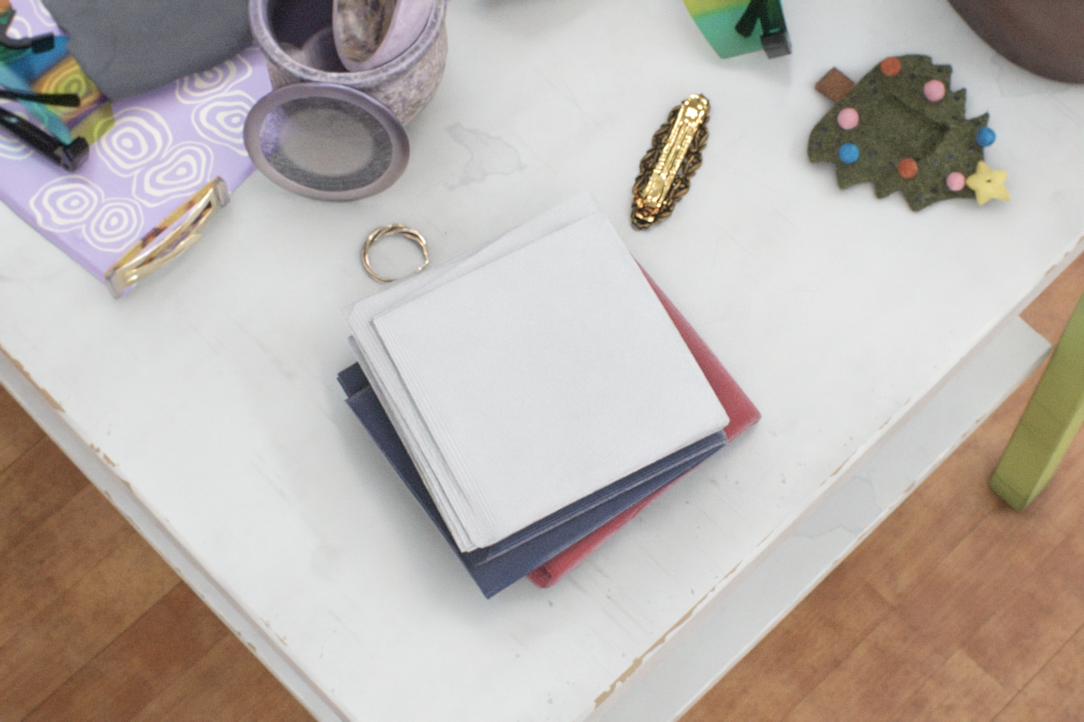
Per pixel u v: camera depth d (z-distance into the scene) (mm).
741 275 1107
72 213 1120
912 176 1124
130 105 1148
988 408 1633
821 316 1097
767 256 1111
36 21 1171
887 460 1615
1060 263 1118
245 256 1111
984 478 1921
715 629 1559
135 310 1097
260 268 1108
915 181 1123
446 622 1029
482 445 1007
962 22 1173
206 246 1113
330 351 1088
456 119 1145
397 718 1009
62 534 1896
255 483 1058
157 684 1839
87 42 1140
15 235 1116
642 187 1128
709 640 1556
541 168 1133
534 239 1054
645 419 1014
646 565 1041
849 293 1102
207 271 1107
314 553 1043
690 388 1022
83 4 1174
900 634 1860
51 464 1924
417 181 1129
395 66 1062
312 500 1054
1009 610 1869
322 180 1129
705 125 1140
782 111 1148
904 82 1147
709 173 1132
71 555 1888
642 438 1009
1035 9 1121
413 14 1047
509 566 1010
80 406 1075
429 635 1026
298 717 1828
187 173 1130
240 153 1135
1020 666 1847
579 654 1022
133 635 1857
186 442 1067
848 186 1124
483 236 1116
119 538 1895
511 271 1044
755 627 1560
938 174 1124
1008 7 1130
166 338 1091
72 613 1865
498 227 1118
